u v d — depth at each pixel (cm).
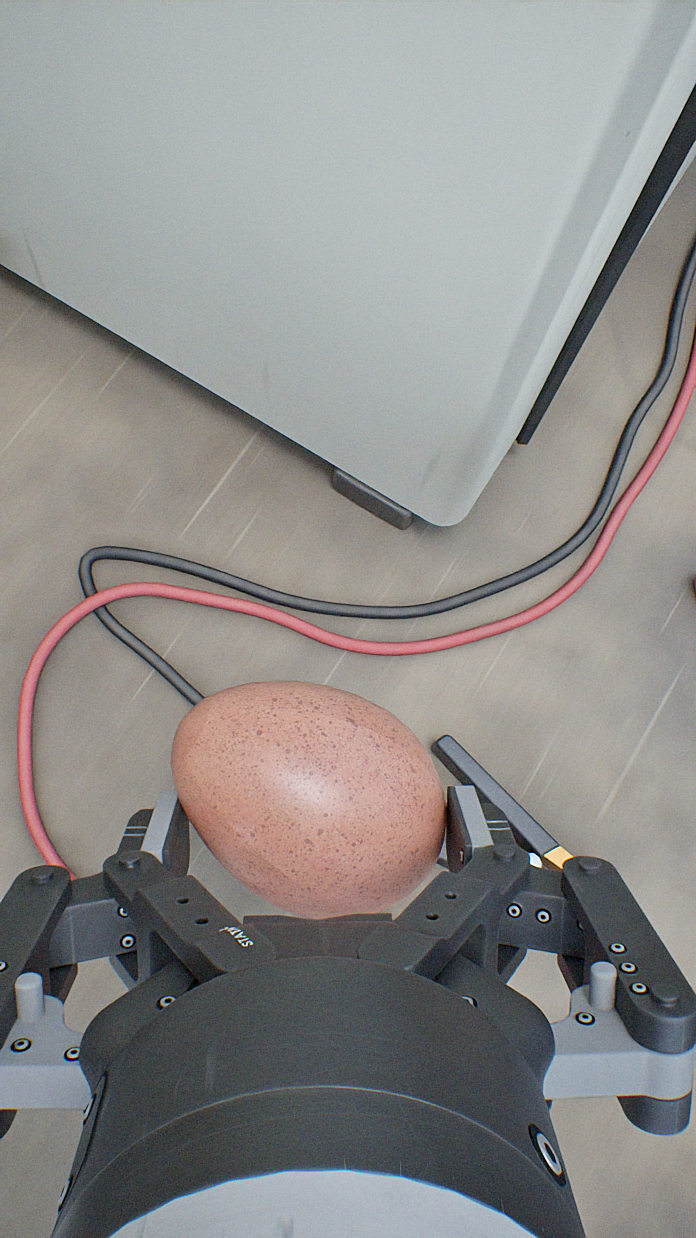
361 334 35.1
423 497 43.1
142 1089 14.5
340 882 26.2
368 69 24.8
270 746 25.9
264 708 26.6
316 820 25.7
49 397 48.3
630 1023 19.3
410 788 26.8
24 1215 38.9
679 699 46.2
